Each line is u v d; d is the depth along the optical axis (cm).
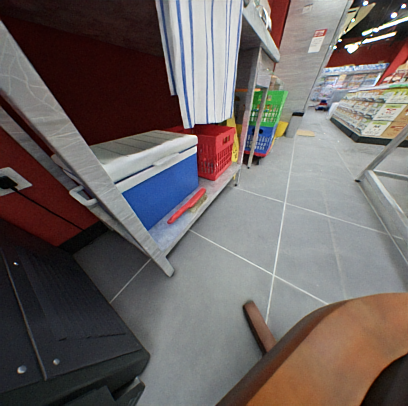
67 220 57.4
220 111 31.0
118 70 58.6
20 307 21.2
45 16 34.4
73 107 50.5
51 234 57.3
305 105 224.7
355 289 53.7
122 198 24.8
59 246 60.9
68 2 29.5
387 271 59.0
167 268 50.8
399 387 5.2
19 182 45.3
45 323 21.7
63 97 47.6
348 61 759.7
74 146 16.7
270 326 45.4
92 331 27.7
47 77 43.3
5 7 30.8
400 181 119.5
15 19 35.8
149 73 70.3
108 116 61.0
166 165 46.5
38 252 40.3
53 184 52.7
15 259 29.8
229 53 27.6
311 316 15.8
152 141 49.7
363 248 68.0
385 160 157.6
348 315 13.4
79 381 18.4
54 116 14.5
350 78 746.3
